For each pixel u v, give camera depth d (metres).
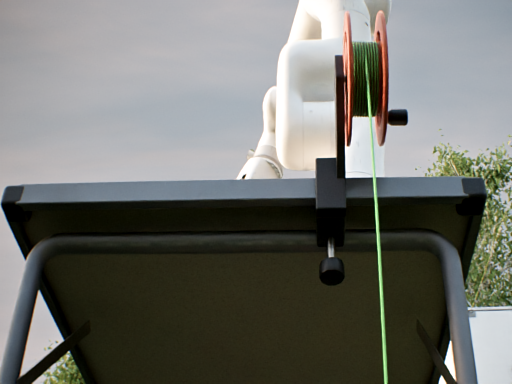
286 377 1.005
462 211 0.728
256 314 0.888
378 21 0.724
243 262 0.811
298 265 0.814
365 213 0.748
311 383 1.018
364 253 0.797
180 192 0.727
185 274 0.829
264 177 1.513
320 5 1.168
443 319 0.895
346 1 1.136
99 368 0.998
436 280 0.834
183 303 0.872
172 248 0.738
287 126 1.043
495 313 4.372
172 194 0.726
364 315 0.888
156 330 0.919
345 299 0.863
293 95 1.064
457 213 0.747
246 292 0.854
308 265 0.814
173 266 0.818
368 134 1.021
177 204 0.725
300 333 0.919
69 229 0.771
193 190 0.728
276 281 0.837
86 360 0.982
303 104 1.063
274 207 0.743
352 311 0.882
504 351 4.212
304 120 1.042
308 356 0.962
